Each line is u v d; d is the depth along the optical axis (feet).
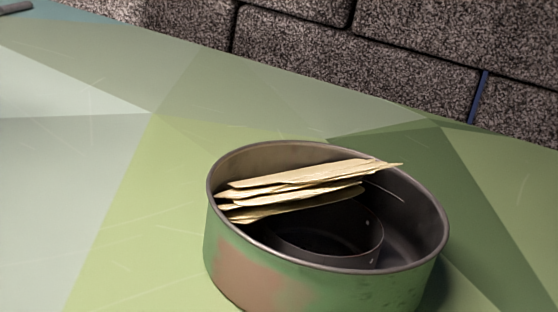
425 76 6.618
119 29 4.474
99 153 3.157
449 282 2.779
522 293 2.799
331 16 6.716
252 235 2.817
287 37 6.901
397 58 6.638
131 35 4.423
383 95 6.815
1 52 3.885
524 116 6.531
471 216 3.241
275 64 7.046
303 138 3.621
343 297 2.293
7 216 2.659
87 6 7.522
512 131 6.617
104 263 2.524
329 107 4.004
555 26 6.093
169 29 7.320
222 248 2.420
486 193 3.453
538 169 3.780
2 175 2.882
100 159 3.115
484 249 3.024
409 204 2.841
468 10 6.269
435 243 2.636
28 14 4.429
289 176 2.602
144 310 2.355
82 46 4.145
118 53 4.147
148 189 2.977
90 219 2.731
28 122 3.284
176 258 2.617
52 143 3.161
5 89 3.523
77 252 2.550
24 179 2.885
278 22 6.877
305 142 2.931
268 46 6.998
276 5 6.846
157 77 3.954
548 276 2.932
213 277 2.505
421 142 3.819
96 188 2.918
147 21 7.365
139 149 3.246
